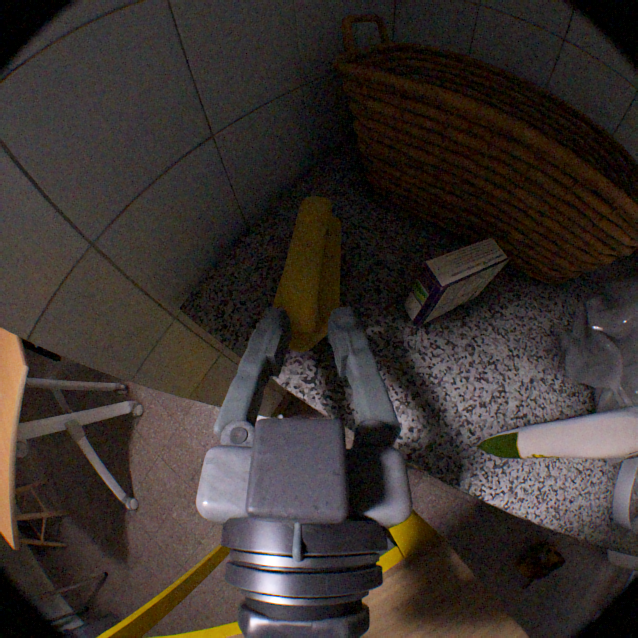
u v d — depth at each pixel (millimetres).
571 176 120
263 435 83
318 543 64
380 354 235
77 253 148
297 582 55
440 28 241
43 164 88
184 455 988
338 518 63
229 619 648
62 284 146
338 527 69
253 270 279
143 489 915
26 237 101
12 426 348
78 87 76
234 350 245
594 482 155
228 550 565
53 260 130
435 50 240
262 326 176
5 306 101
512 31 174
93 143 113
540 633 386
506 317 242
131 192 166
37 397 1093
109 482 756
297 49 198
